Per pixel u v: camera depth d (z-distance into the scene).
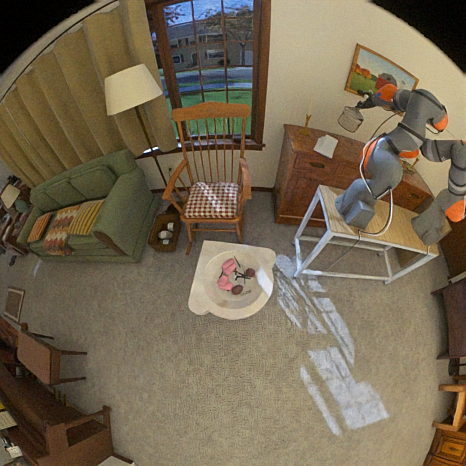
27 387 0.762
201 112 0.870
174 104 1.008
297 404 1.111
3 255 1.880
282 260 1.570
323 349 1.268
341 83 0.633
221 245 1.176
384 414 0.951
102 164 1.143
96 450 0.675
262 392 1.168
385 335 1.257
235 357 1.280
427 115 0.204
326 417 1.039
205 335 1.348
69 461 0.371
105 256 1.479
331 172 1.054
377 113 0.744
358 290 1.438
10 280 1.608
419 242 0.791
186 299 1.461
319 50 0.429
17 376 0.845
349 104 0.780
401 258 1.486
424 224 0.735
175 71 0.718
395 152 0.455
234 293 1.078
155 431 1.027
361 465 0.740
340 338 1.290
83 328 1.358
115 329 1.364
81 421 0.686
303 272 1.379
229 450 0.973
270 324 1.367
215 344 1.321
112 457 0.800
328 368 1.205
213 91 0.925
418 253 1.187
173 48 0.512
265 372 1.227
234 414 1.105
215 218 1.241
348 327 1.319
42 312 1.407
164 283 1.519
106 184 1.236
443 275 1.434
